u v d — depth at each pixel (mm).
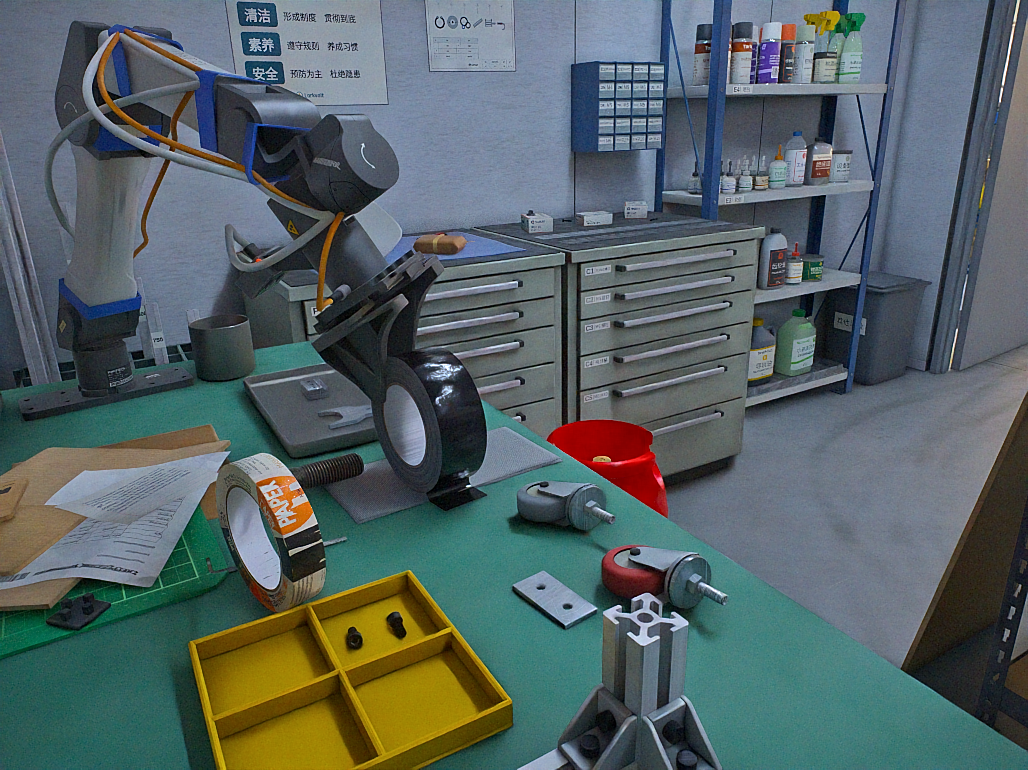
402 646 463
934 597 1500
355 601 523
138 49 656
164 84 678
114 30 680
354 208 613
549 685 454
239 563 549
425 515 654
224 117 622
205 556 594
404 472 699
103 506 653
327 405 908
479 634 500
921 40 3203
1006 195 3239
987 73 2994
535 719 428
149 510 632
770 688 446
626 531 620
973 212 3188
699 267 2172
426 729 419
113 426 870
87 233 835
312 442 769
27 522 635
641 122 2456
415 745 390
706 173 2511
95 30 694
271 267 677
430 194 2323
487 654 481
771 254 2803
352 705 422
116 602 539
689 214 2876
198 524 643
